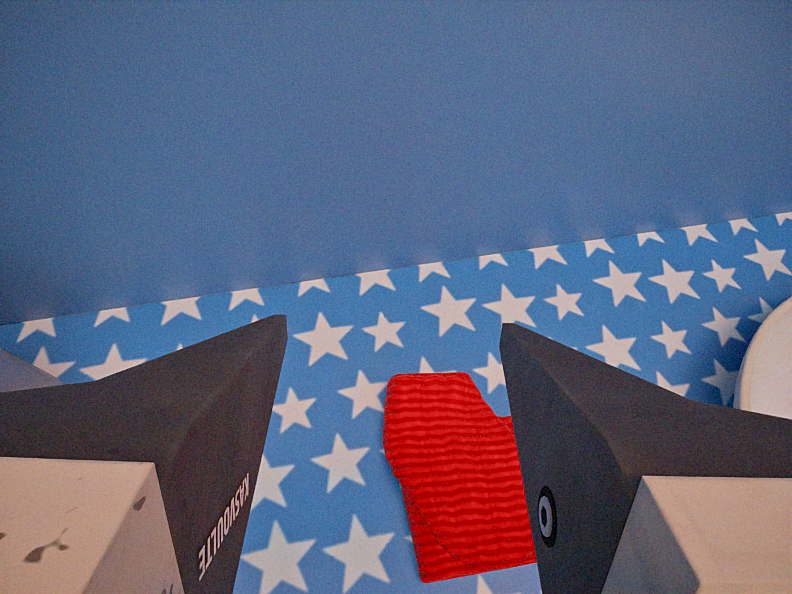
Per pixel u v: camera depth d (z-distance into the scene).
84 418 0.057
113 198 0.297
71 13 0.208
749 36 0.296
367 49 0.252
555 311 0.419
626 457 0.055
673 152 0.375
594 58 0.287
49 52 0.219
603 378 0.078
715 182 0.421
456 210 0.378
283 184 0.318
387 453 0.341
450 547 0.311
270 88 0.259
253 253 0.369
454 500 0.324
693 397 0.391
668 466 0.054
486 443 0.346
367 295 0.413
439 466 0.332
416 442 0.339
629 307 0.426
